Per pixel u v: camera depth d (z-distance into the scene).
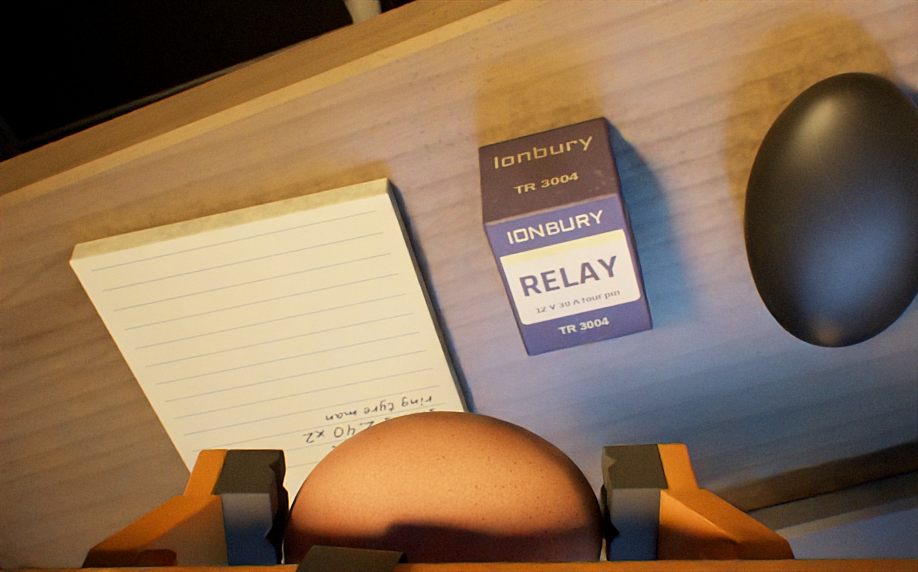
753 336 0.457
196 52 0.958
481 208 0.417
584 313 0.394
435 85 0.386
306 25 0.946
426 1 0.392
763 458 0.499
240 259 0.416
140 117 0.413
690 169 0.409
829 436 0.492
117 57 0.958
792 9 0.373
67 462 0.489
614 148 0.403
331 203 0.404
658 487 0.217
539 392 0.472
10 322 0.443
